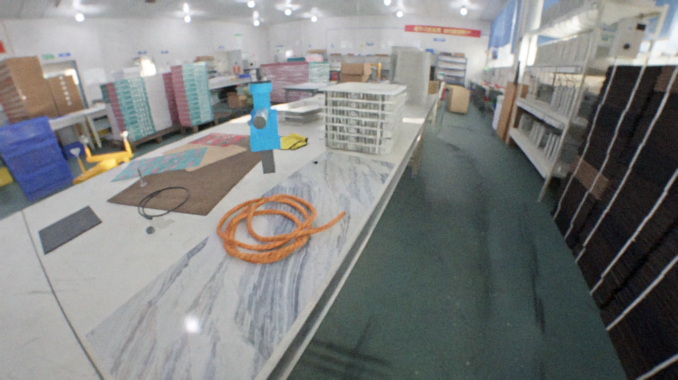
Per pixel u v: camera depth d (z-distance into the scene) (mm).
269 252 421
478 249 1460
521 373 761
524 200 2000
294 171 768
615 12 1193
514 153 3189
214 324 311
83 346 252
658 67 738
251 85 606
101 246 430
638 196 836
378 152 899
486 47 9461
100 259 396
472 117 5376
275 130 674
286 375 348
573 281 1143
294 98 5488
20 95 2885
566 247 1411
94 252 411
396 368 853
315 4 8815
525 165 2787
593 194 1221
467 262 1365
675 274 566
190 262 415
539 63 2473
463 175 2441
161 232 489
